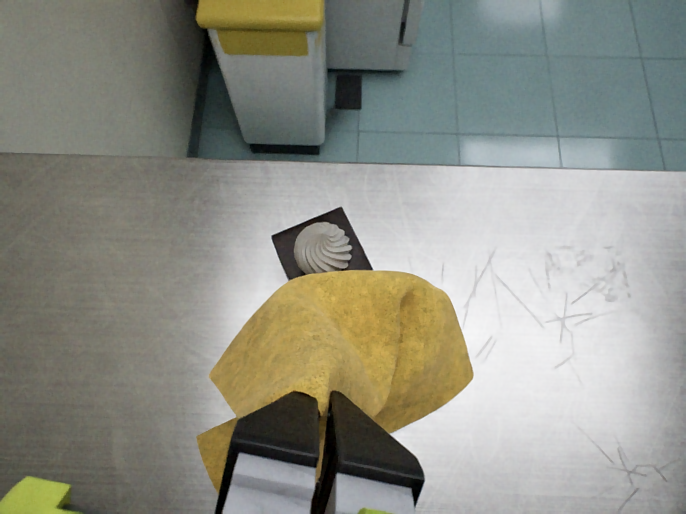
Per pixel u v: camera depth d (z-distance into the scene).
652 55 1.531
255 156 1.419
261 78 1.114
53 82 0.727
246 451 0.139
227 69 1.090
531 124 1.450
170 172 0.383
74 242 0.364
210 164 0.385
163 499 0.307
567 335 0.339
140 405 0.325
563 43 1.548
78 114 0.797
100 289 0.352
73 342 0.339
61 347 0.338
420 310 0.290
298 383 0.188
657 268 0.355
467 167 0.383
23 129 0.664
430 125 1.451
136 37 1.002
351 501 0.132
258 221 0.369
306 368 0.200
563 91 1.488
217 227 0.367
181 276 0.355
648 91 1.488
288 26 0.958
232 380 0.264
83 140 0.814
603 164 1.405
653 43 1.546
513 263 0.357
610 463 0.312
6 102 0.629
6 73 0.628
